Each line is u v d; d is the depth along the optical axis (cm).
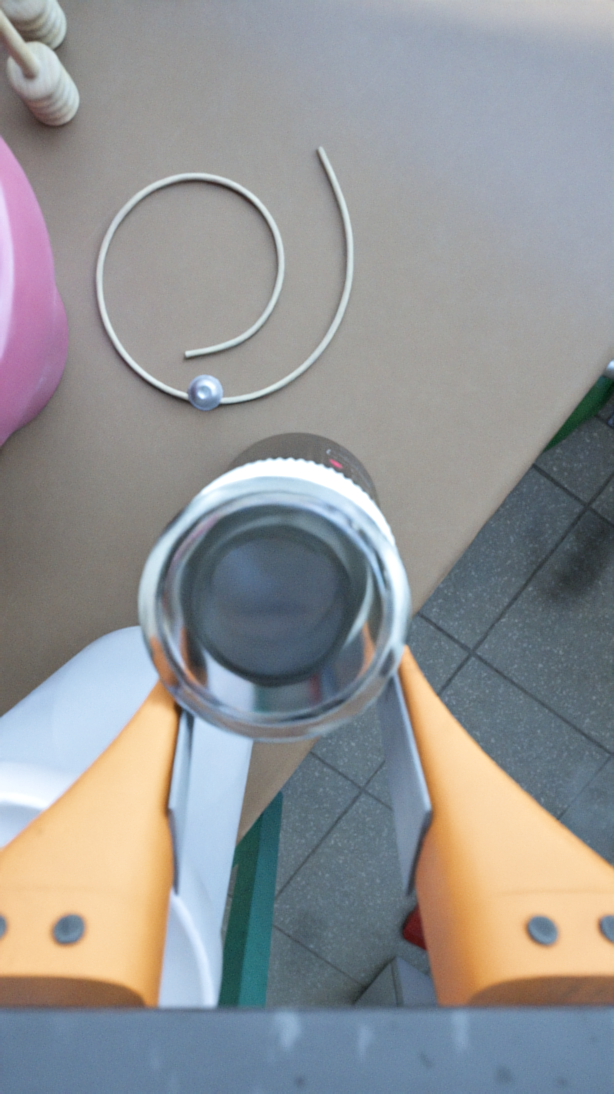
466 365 31.1
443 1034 8.5
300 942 131.4
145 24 29.7
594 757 124.6
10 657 33.6
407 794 13.6
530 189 30.0
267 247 30.7
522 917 10.5
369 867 128.7
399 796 14.3
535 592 121.0
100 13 29.6
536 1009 8.9
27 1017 8.4
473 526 32.1
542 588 120.8
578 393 31.2
